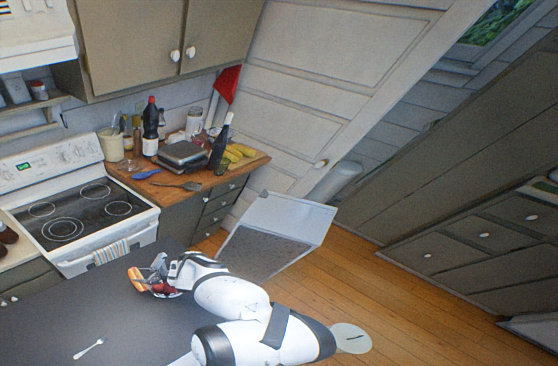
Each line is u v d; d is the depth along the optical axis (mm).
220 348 287
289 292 1884
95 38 709
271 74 1168
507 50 1247
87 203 1203
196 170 1207
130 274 874
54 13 625
